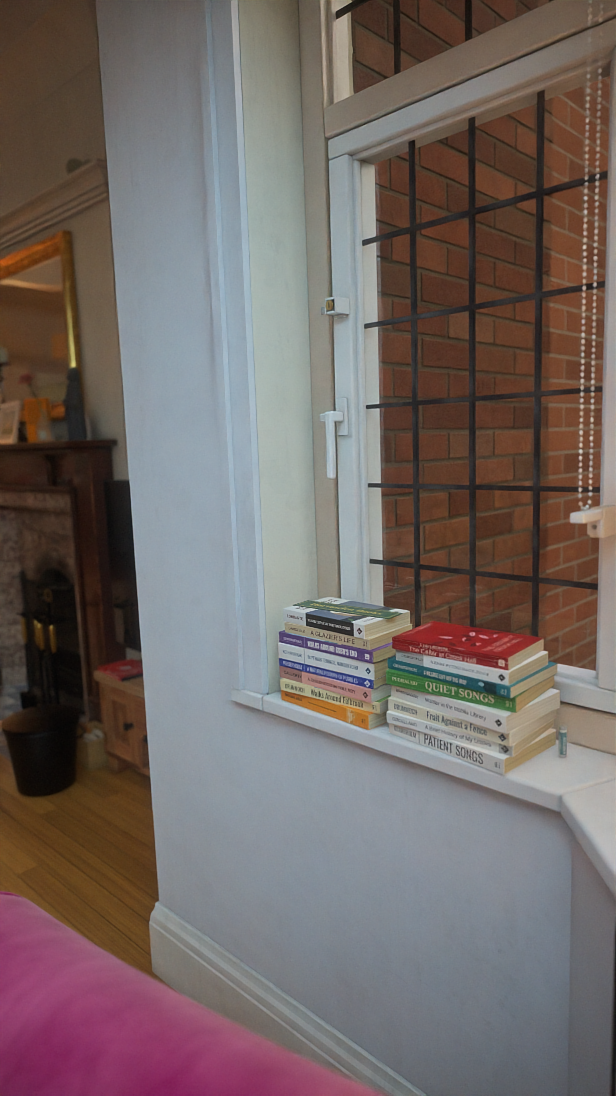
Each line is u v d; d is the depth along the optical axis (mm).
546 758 964
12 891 1951
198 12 1124
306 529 1292
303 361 1254
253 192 1145
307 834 1232
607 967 787
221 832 1408
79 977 689
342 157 1164
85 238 2697
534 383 1016
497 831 963
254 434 1186
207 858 1454
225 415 1203
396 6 1091
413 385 1158
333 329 1224
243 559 1235
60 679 3245
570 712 1009
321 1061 1255
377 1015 1169
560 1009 931
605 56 885
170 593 1424
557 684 1021
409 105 1076
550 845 910
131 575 2645
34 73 2741
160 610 1457
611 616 955
